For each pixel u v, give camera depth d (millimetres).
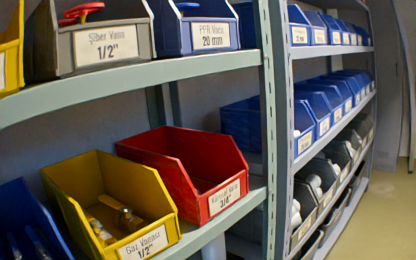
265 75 577
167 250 449
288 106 667
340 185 1208
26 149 579
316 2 1529
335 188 1128
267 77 583
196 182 675
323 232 1254
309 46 772
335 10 2116
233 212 556
